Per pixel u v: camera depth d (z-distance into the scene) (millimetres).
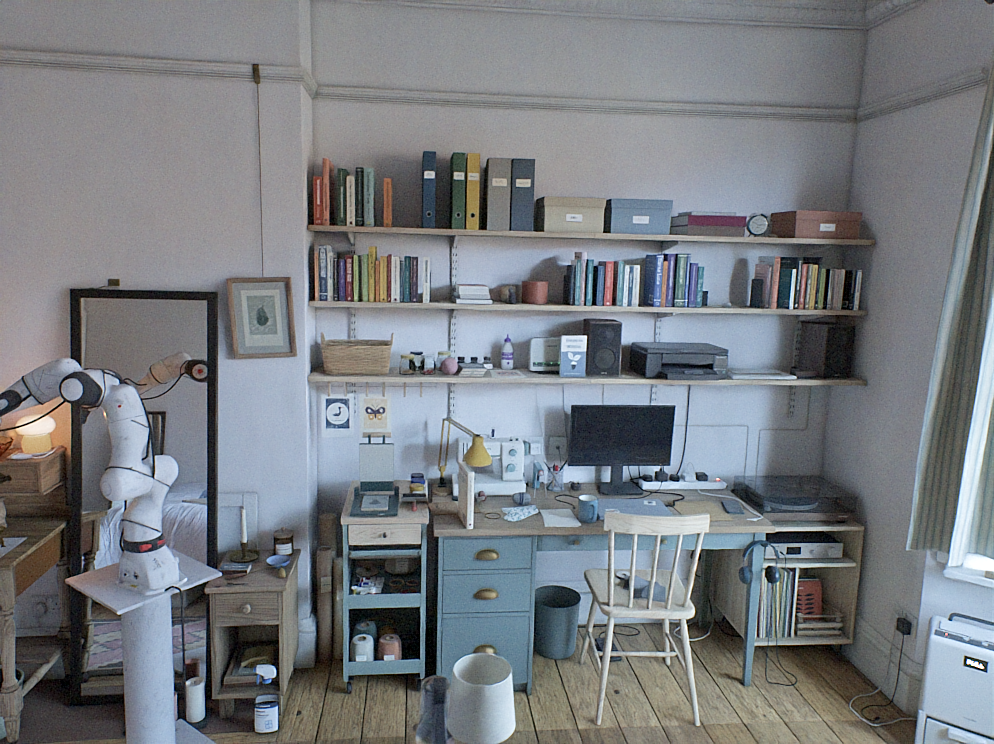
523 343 3469
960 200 2808
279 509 3162
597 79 3313
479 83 3265
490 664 1777
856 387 3437
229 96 2885
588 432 3412
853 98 3441
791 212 3288
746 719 2986
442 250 3363
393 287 3130
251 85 2886
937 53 2948
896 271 3165
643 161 3390
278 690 2897
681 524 2801
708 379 3200
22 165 2852
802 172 3472
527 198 3119
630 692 3141
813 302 3327
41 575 2828
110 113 2853
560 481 3427
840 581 3466
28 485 2818
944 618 2883
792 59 3385
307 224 3084
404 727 2875
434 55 3228
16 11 2770
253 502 3122
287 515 3170
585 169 3370
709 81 3363
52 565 2911
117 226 2919
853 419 3458
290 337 3026
